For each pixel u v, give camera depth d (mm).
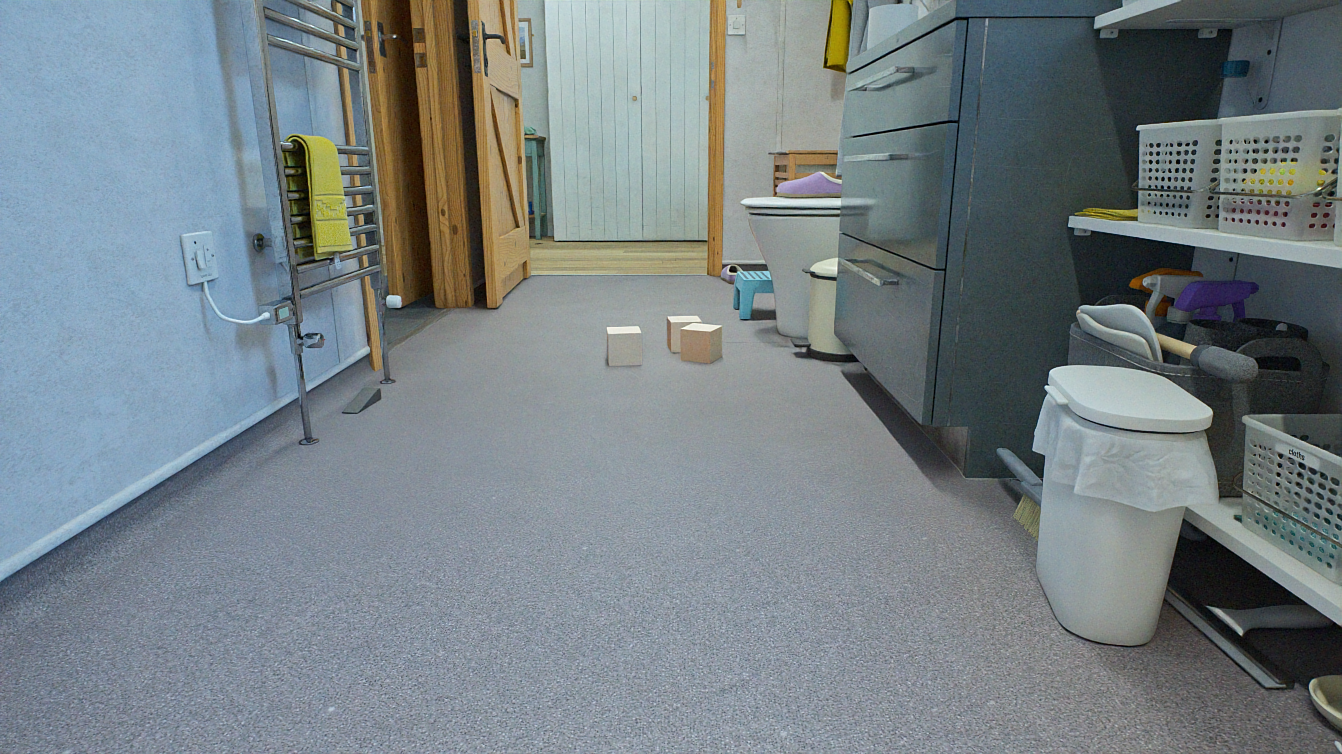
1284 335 1003
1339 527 907
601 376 2132
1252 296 1191
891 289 1592
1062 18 1225
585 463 1508
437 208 3059
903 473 1455
